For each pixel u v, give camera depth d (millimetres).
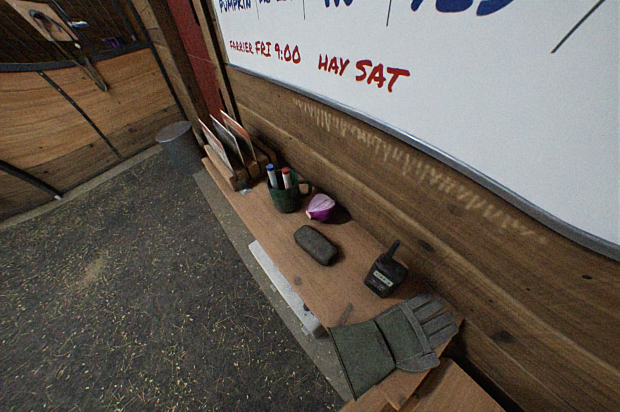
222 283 1391
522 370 292
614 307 164
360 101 283
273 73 415
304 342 1136
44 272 1456
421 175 283
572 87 114
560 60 113
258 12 332
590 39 103
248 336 1166
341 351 316
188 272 1450
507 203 200
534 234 188
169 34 1157
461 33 145
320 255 426
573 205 142
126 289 1358
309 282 420
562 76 115
